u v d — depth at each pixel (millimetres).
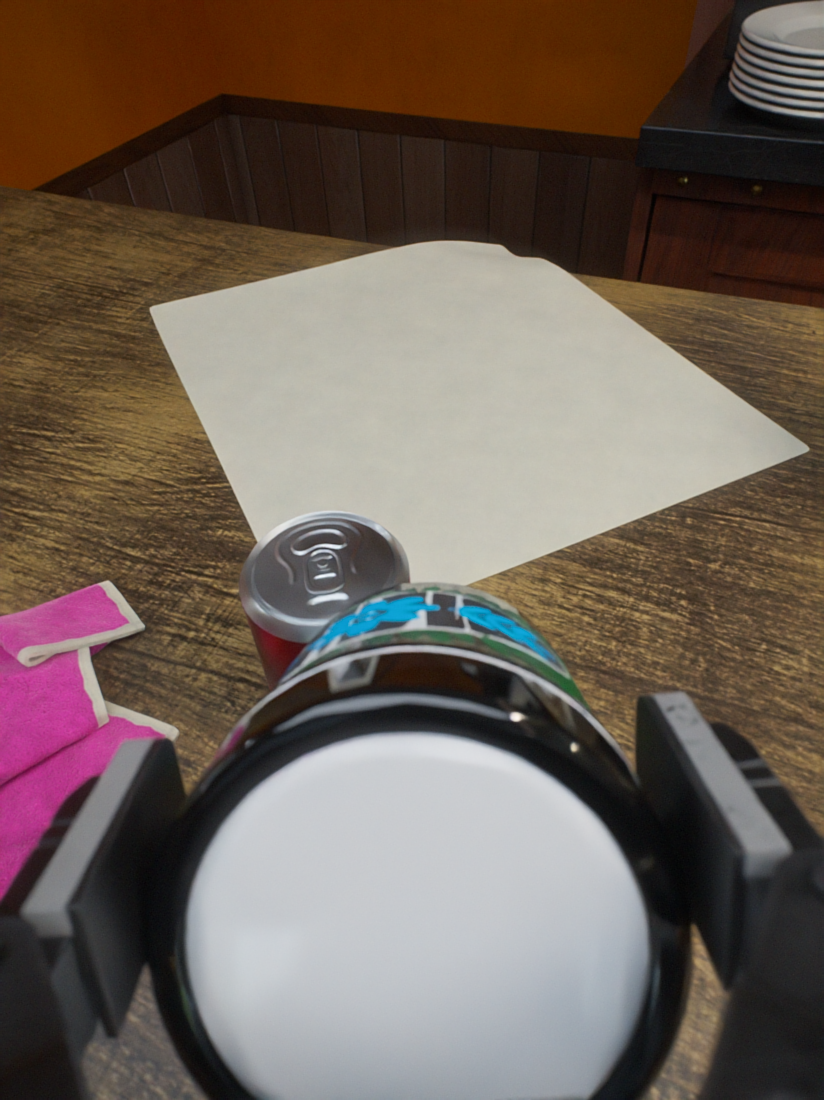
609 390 511
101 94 1570
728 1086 58
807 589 385
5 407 531
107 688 363
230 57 1802
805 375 513
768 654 359
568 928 101
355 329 582
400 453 475
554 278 623
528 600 388
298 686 112
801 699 342
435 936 102
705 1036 255
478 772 99
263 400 522
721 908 93
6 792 325
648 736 118
